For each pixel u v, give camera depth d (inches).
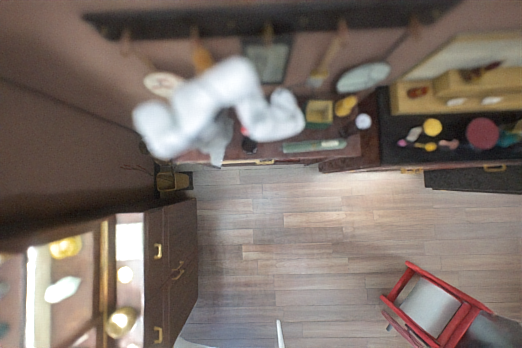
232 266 63.02
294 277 62.31
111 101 33.87
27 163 28.20
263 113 16.51
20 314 20.76
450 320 48.77
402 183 63.12
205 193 64.58
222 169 64.90
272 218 63.54
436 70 26.75
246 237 63.41
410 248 61.90
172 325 41.73
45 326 29.25
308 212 63.35
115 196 45.20
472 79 25.27
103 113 39.38
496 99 27.54
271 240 63.15
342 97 33.34
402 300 61.06
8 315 20.78
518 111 30.11
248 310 62.08
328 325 61.20
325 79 28.75
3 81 25.83
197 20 16.87
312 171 64.10
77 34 18.69
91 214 33.14
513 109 29.89
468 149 29.98
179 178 54.96
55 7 15.80
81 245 30.48
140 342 31.70
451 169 53.86
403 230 62.27
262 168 64.56
